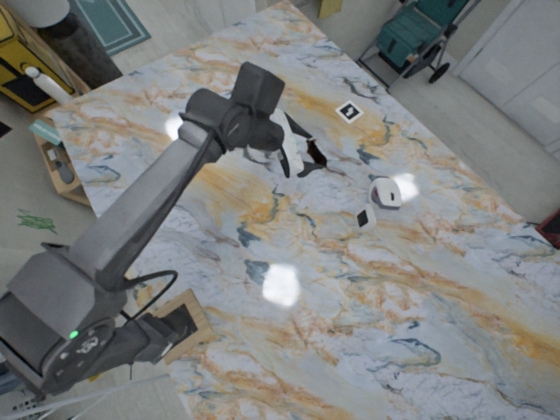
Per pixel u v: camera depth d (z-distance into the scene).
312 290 0.609
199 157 0.221
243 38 0.907
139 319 0.435
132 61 2.087
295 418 0.523
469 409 0.525
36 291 0.193
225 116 0.246
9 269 0.894
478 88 1.915
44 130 1.175
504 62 1.690
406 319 0.585
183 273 0.626
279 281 0.617
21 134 1.244
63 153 1.264
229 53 0.882
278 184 0.707
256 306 0.598
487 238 0.648
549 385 0.538
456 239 0.648
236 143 0.285
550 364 0.551
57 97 1.263
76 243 0.205
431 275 0.618
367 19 1.679
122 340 0.324
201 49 0.890
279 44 0.895
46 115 1.308
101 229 0.210
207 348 0.568
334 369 0.552
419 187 0.699
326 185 0.704
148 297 0.607
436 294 0.603
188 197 0.696
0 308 0.192
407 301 0.598
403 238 0.650
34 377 0.185
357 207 0.681
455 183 0.702
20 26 1.253
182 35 2.187
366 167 0.722
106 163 0.735
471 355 0.559
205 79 0.842
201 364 0.558
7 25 1.096
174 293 0.610
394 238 0.651
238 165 0.729
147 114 0.795
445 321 0.583
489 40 1.698
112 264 0.210
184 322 0.540
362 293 0.605
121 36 2.182
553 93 1.567
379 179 0.640
